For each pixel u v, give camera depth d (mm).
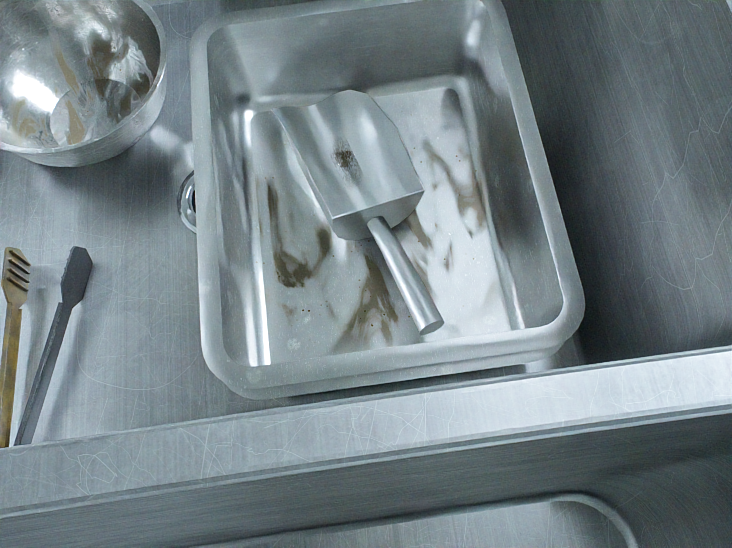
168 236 620
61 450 249
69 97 682
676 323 406
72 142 661
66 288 569
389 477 295
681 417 250
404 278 505
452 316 542
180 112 673
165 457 247
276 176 597
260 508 339
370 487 321
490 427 248
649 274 434
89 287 603
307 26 551
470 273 556
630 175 444
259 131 616
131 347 580
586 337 555
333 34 563
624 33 430
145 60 668
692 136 367
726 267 351
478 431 247
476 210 578
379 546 513
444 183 590
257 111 624
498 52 522
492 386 254
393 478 300
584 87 500
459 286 552
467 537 513
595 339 537
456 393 253
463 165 596
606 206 486
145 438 250
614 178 468
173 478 244
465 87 622
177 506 286
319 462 245
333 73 605
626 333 479
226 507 314
